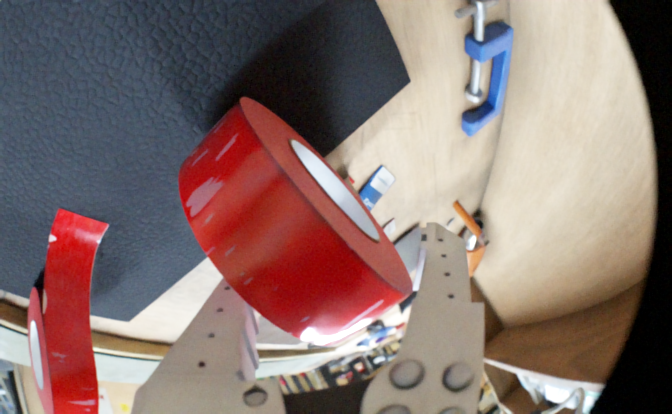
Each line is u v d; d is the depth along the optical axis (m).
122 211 0.141
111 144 0.114
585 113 0.115
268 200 0.073
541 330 0.286
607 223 0.117
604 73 0.067
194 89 0.114
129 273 0.178
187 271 0.201
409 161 0.226
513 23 0.149
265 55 0.115
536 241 0.293
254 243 0.074
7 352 0.162
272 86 0.128
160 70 0.102
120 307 0.203
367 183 0.216
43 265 0.140
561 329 0.205
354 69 0.137
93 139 0.108
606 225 0.119
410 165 0.231
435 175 0.267
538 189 0.247
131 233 0.154
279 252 0.072
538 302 0.332
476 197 0.401
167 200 0.149
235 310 0.078
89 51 0.084
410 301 0.582
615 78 0.055
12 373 1.157
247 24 0.102
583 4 0.050
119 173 0.126
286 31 0.110
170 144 0.127
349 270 0.070
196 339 0.069
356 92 0.148
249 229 0.074
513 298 0.453
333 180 0.136
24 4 0.056
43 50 0.073
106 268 0.166
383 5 0.118
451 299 0.063
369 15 0.117
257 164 0.075
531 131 0.215
